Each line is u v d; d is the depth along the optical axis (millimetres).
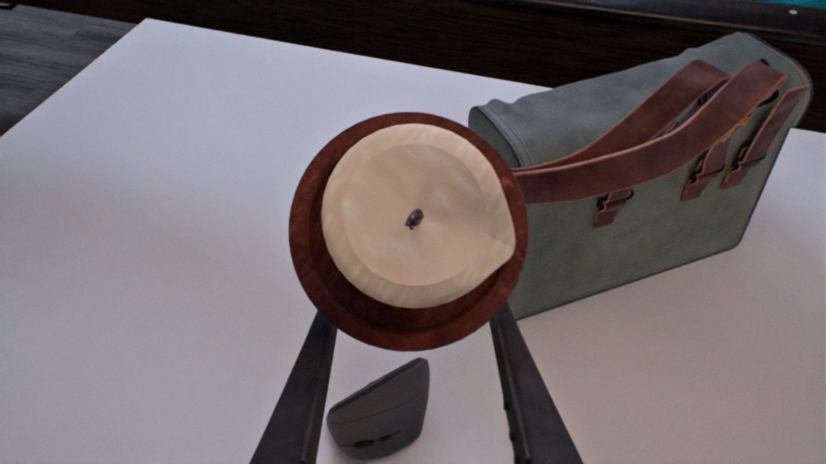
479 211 127
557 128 571
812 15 1139
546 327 702
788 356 675
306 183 177
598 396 644
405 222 118
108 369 670
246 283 749
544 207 594
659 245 717
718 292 735
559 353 679
